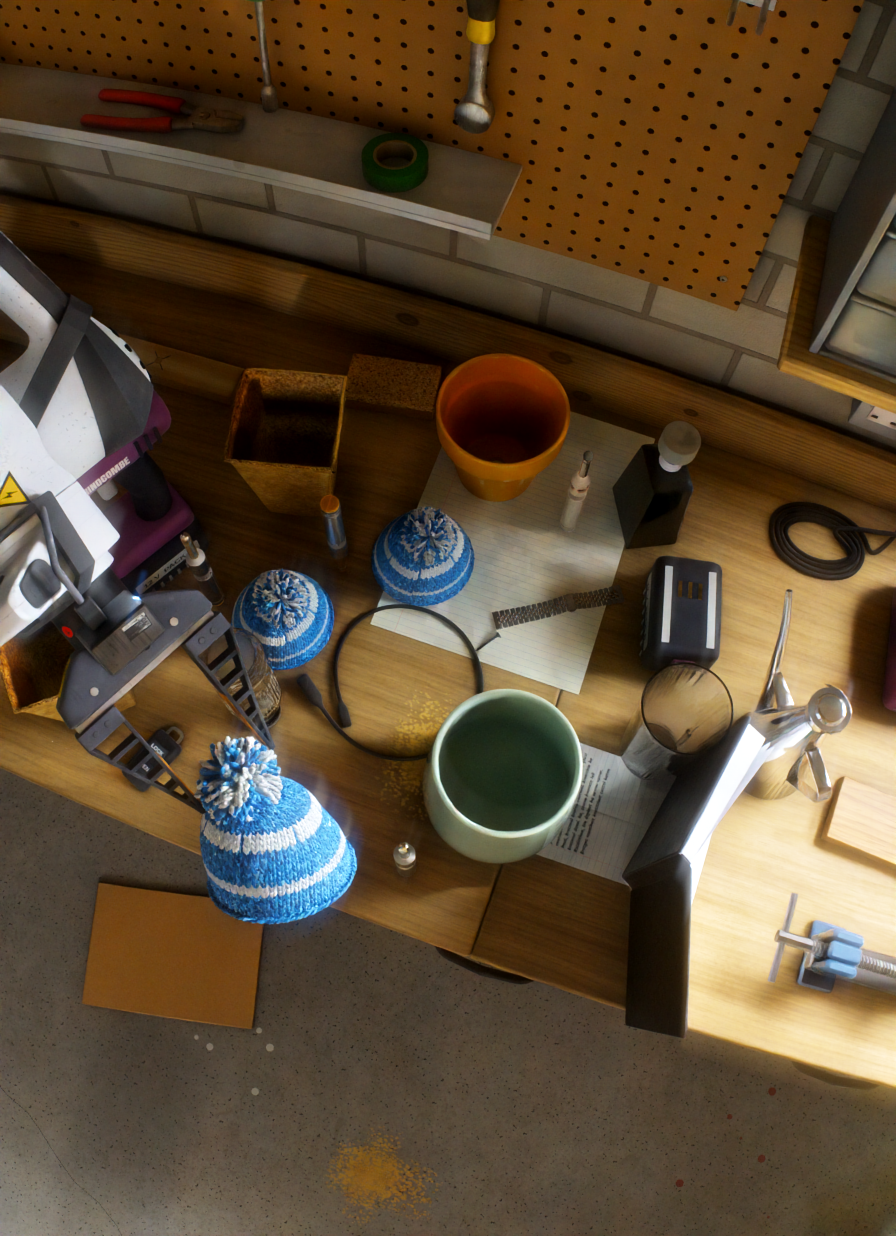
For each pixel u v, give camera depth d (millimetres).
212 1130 1659
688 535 1102
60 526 555
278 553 1087
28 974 1751
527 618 1059
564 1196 1625
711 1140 1659
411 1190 1627
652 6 658
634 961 908
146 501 959
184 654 1044
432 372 1141
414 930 946
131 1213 1596
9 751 1002
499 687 1036
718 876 966
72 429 635
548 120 801
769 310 945
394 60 793
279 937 1792
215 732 1014
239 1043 1719
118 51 873
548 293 1050
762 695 986
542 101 784
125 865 1833
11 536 552
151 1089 1683
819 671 1046
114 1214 1594
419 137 871
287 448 1107
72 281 1227
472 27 703
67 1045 1706
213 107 890
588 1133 1667
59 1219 1584
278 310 1201
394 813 987
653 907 862
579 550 1092
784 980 928
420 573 1013
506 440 1129
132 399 650
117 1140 1645
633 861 946
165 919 1787
